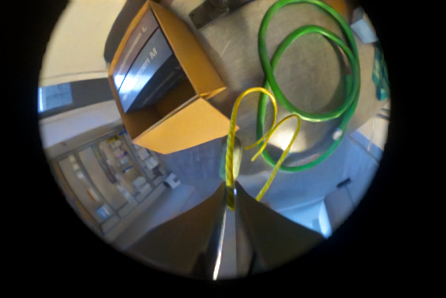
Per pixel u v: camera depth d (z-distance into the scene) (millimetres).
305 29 143
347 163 664
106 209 611
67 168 488
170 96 311
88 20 121
